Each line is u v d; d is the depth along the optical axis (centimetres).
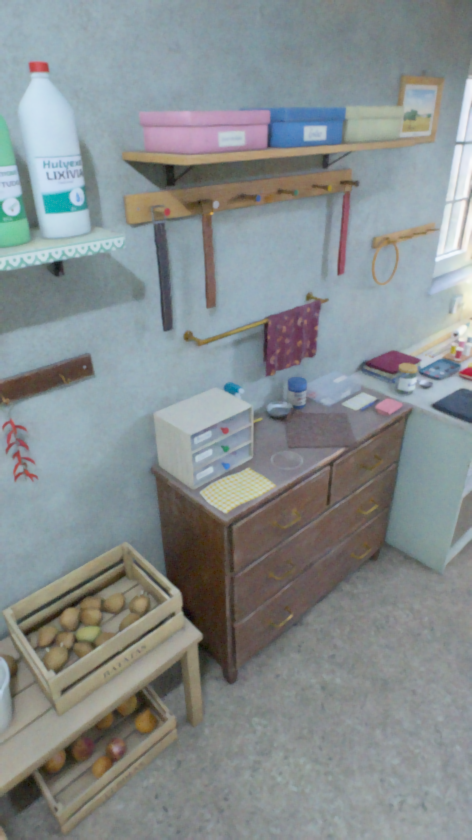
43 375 132.3
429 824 151.5
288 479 162.0
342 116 140.4
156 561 191.4
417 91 194.3
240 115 118.7
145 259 142.5
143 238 139.7
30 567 153.8
